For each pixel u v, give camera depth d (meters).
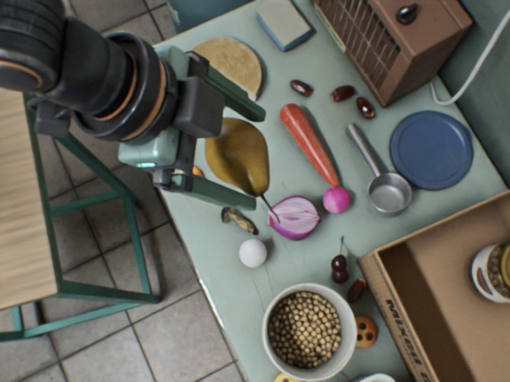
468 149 0.822
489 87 0.766
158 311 1.595
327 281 0.785
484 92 0.784
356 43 0.843
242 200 0.429
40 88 0.270
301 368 0.734
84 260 1.631
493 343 0.762
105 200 1.543
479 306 0.774
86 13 1.827
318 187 0.819
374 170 0.790
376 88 0.825
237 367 1.558
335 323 0.745
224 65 0.834
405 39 0.667
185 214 0.809
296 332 0.739
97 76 0.279
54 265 0.792
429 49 0.672
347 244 0.798
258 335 0.767
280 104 0.850
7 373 1.554
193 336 1.579
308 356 0.738
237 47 0.843
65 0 1.839
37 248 0.792
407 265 0.787
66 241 1.644
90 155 1.194
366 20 0.852
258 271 0.789
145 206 1.670
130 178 1.691
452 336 0.764
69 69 0.270
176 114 0.327
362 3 0.859
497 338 0.763
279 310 0.745
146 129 0.318
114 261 1.630
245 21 0.885
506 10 0.661
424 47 0.665
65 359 1.563
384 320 0.765
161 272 1.622
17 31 0.240
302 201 0.756
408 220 0.807
